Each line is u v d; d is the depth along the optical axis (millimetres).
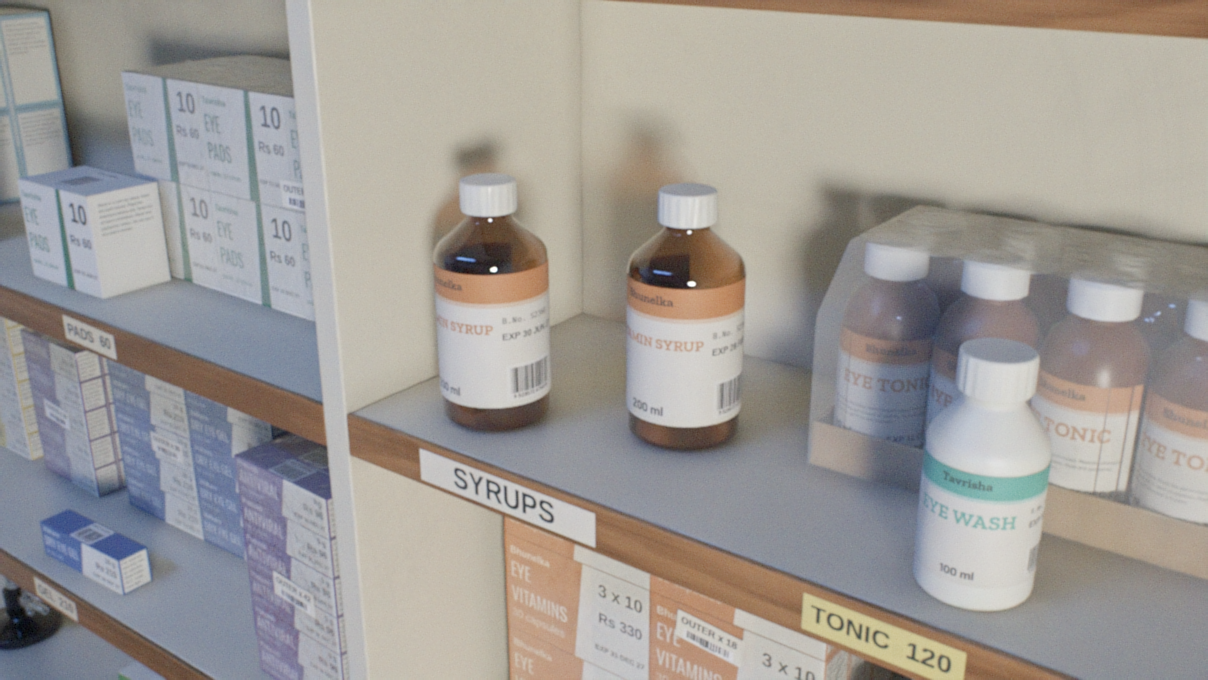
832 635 473
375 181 610
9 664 1227
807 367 683
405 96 614
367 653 683
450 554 722
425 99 626
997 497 435
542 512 556
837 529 514
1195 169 529
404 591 696
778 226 668
